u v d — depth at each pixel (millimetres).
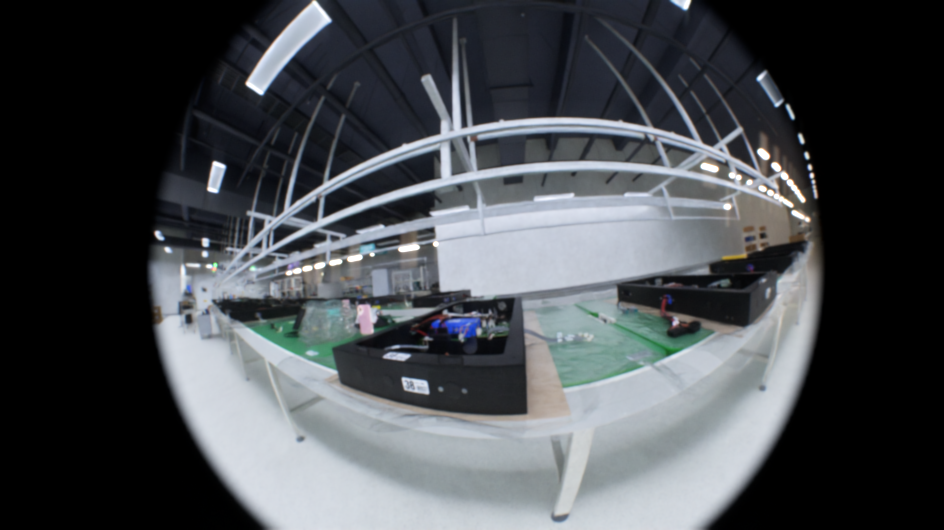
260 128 1628
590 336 532
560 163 754
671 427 498
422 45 1769
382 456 683
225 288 5110
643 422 672
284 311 1189
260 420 423
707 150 597
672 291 529
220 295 4491
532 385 350
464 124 4147
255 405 522
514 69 1777
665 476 233
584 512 275
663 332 408
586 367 378
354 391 316
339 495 283
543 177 4937
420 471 625
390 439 856
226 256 5370
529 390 333
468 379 277
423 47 1816
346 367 328
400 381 300
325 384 409
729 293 240
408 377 297
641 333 464
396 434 919
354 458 593
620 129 729
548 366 423
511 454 766
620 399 291
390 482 499
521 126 808
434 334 682
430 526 276
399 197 864
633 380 290
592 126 753
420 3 979
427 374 290
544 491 463
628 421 747
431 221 2373
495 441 895
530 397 307
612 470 450
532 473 598
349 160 2971
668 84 1751
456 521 323
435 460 727
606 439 684
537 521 296
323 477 344
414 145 871
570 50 1900
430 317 898
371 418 1044
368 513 253
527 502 416
